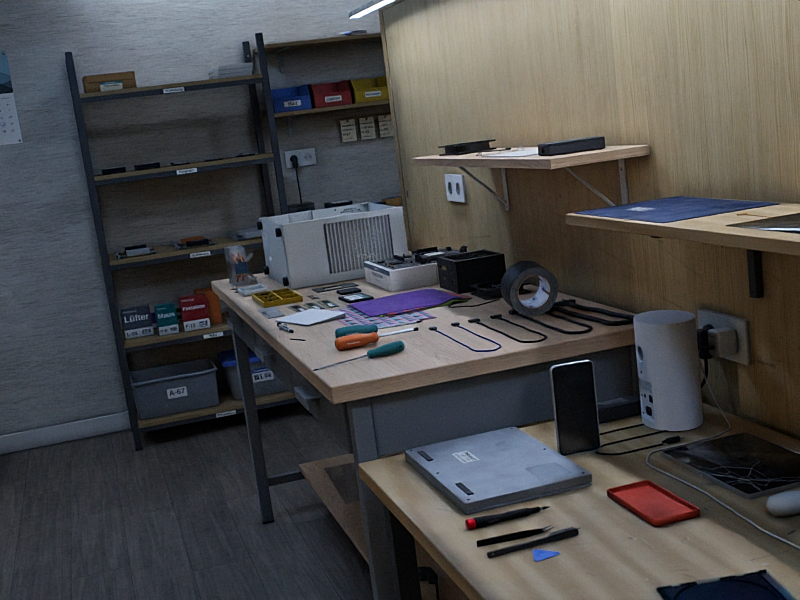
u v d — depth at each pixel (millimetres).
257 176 5324
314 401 2375
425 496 1762
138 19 5055
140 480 4467
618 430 1975
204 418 4982
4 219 5005
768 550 1407
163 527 3885
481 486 1720
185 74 5153
